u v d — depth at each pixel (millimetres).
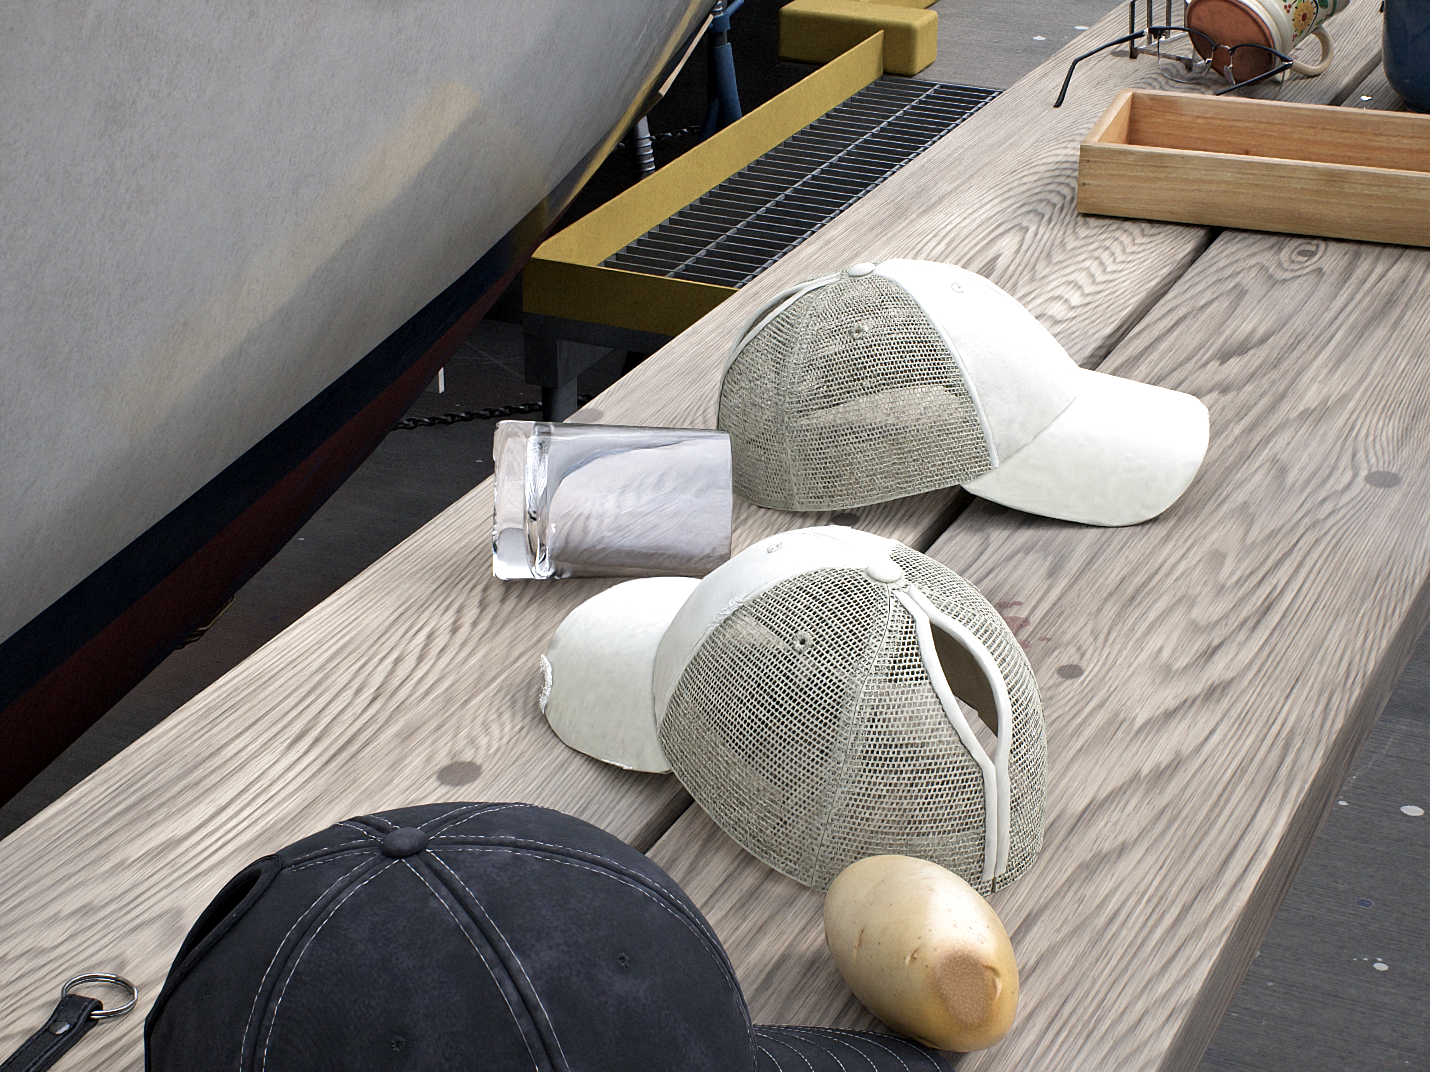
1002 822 1151
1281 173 1909
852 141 4376
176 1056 945
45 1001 1091
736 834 1173
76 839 1200
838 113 4518
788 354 1487
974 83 4646
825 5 4743
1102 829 1212
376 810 1223
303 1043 908
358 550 6690
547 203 2713
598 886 944
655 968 934
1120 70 2310
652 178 3933
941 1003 1015
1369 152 2026
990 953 1020
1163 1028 1079
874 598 1274
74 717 2236
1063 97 2213
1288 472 1563
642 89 2971
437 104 2117
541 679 1334
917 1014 1021
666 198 3988
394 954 913
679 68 4059
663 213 3987
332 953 918
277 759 1263
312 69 1854
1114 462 1497
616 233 3858
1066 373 1520
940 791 1241
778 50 4755
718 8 5444
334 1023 907
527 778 1249
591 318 3617
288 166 1879
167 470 1941
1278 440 1604
